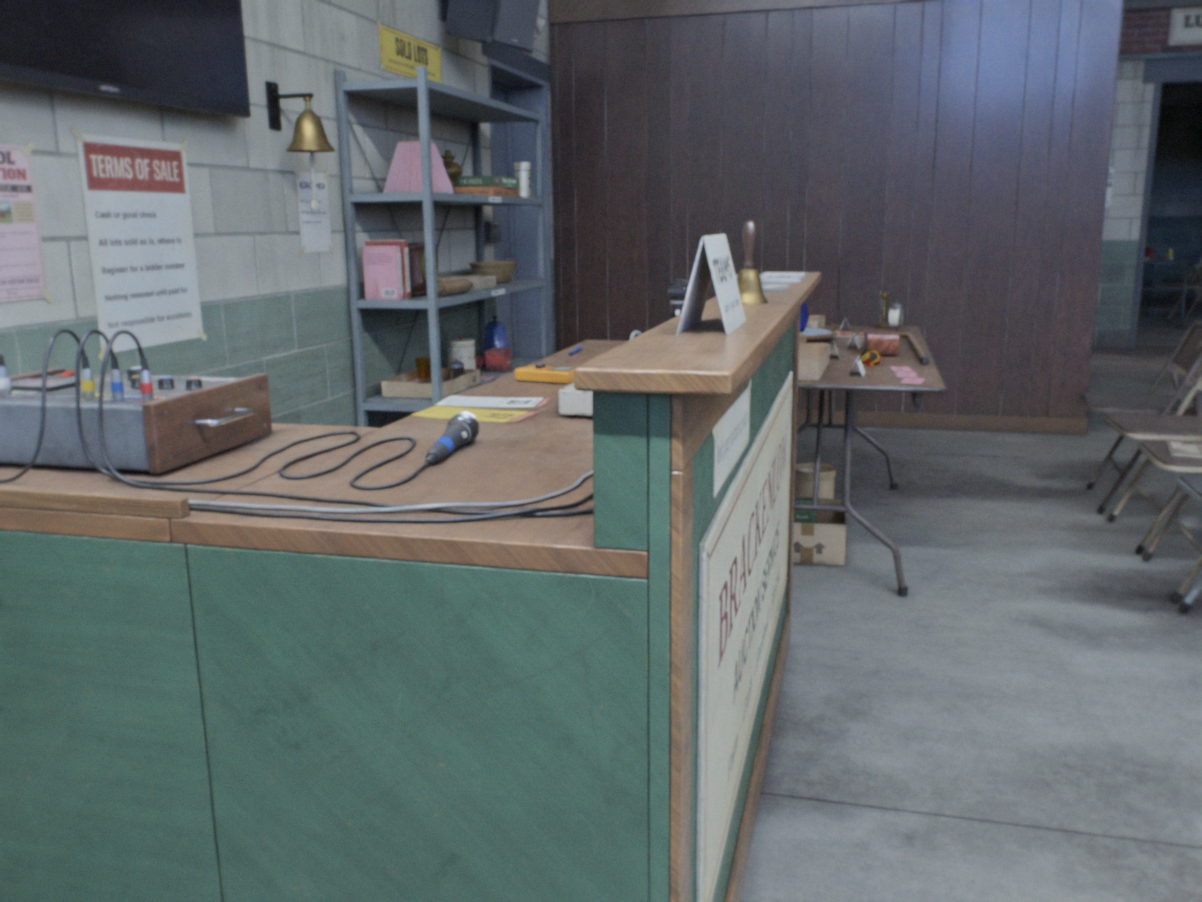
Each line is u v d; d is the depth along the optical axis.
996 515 4.356
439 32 4.661
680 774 1.143
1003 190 5.771
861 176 5.943
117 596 1.286
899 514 4.388
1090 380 7.886
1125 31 9.178
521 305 6.520
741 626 1.735
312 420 3.726
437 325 3.891
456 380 4.202
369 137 4.059
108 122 2.672
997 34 5.614
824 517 4.082
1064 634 3.110
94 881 1.399
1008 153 5.725
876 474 5.077
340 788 1.262
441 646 1.184
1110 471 5.080
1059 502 4.542
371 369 4.156
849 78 5.848
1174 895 1.913
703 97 6.070
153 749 1.324
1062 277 5.790
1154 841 2.080
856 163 5.935
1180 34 9.056
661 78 6.107
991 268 5.873
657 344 1.240
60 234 2.530
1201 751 2.424
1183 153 14.666
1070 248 5.748
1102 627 3.160
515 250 6.453
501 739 1.190
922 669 2.881
